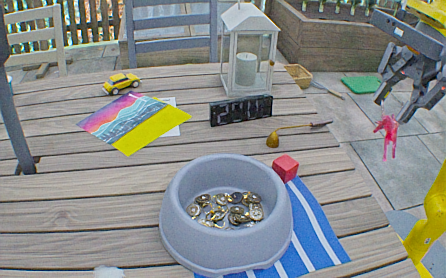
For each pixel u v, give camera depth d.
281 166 0.672
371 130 2.186
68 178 0.664
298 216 0.624
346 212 0.635
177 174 0.572
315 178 0.709
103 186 0.655
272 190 0.585
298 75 2.696
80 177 0.670
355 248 0.566
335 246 0.568
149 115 0.855
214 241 0.482
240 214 0.597
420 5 0.398
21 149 0.637
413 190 1.735
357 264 0.538
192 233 0.490
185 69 1.079
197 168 0.605
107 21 2.969
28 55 1.392
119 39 2.391
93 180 0.666
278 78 1.062
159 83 0.999
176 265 0.528
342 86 2.662
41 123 0.814
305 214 0.628
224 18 0.892
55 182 0.651
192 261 0.510
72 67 2.732
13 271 0.468
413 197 1.691
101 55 2.932
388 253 0.554
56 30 1.352
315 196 0.667
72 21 2.871
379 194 1.707
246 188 0.649
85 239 0.549
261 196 0.629
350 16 2.997
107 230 0.580
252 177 0.626
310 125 0.835
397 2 3.088
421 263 1.004
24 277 0.464
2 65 0.507
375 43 2.761
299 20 2.590
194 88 0.988
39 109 0.867
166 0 1.396
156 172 0.699
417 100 0.450
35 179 0.651
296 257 0.550
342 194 0.674
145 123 0.831
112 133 0.793
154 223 0.594
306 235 0.588
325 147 0.801
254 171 0.615
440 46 0.368
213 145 0.779
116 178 0.676
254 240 0.489
